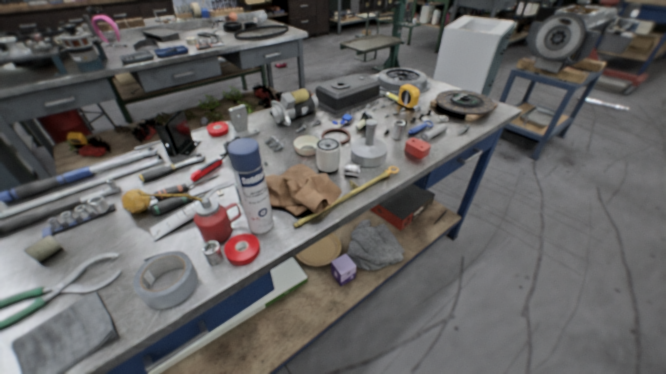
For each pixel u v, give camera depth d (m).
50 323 0.552
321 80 3.810
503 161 2.426
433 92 1.400
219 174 0.913
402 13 3.671
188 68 1.897
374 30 5.860
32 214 0.754
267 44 2.114
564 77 2.129
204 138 1.082
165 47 1.948
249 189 0.636
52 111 1.585
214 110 2.538
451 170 1.183
